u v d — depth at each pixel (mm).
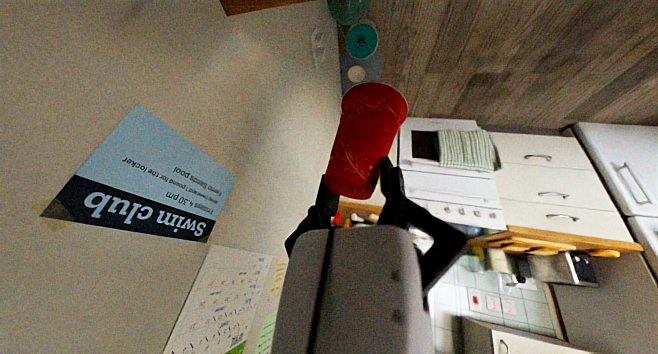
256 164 453
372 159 154
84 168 165
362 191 156
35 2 125
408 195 1081
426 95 1254
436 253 96
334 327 88
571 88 972
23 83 126
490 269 1191
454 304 1211
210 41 282
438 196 1045
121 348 207
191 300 299
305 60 670
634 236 793
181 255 278
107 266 189
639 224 776
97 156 173
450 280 1285
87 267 173
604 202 878
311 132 844
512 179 1032
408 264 90
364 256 104
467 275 1280
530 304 1128
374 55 1098
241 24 340
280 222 631
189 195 281
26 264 136
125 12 178
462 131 1157
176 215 264
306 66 687
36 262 141
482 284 1235
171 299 267
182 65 245
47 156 142
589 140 1024
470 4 788
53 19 135
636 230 783
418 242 1456
